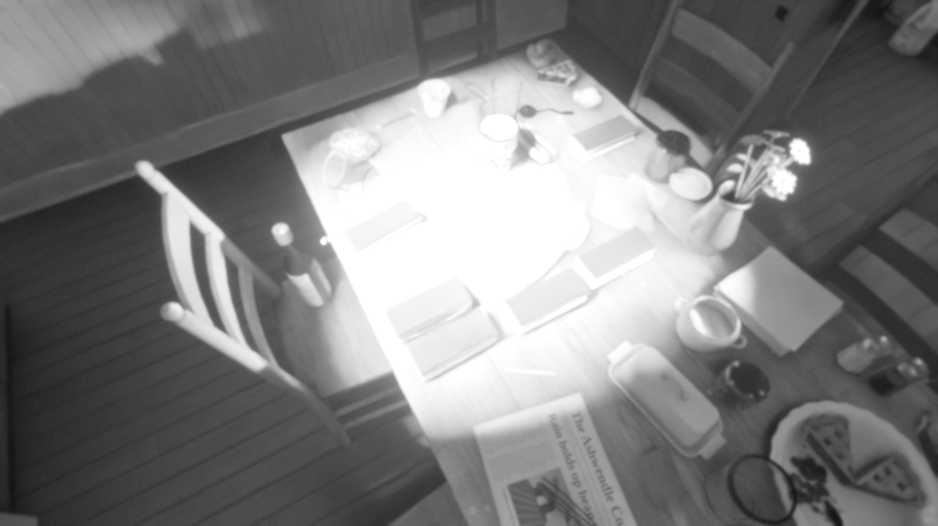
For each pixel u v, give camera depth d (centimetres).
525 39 266.3
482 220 103.0
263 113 223.8
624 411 81.0
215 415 156.7
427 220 103.0
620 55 244.6
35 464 149.2
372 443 151.6
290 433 153.4
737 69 118.1
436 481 145.5
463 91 126.3
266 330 173.0
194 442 152.2
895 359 85.5
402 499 142.9
